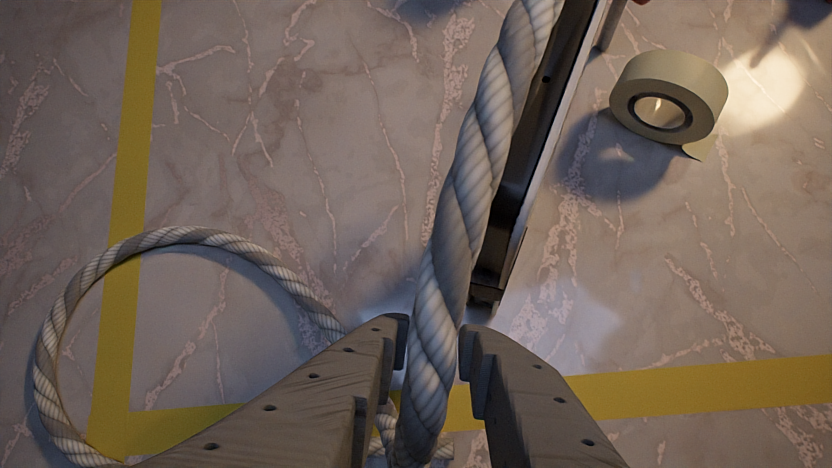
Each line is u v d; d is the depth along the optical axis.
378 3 0.342
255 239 0.301
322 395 0.070
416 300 0.097
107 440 0.276
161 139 0.329
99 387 0.285
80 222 0.318
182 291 0.297
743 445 0.243
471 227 0.094
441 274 0.094
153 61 0.348
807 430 0.242
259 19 0.349
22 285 0.309
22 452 0.279
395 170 0.305
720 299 0.263
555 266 0.277
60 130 0.340
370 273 0.288
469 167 0.093
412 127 0.312
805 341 0.253
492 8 0.331
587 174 0.291
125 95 0.342
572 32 0.128
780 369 0.250
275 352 0.280
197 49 0.347
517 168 0.119
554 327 0.268
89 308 0.300
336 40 0.337
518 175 0.119
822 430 0.241
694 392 0.252
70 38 0.362
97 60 0.354
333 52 0.334
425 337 0.097
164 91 0.340
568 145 0.297
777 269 0.264
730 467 0.241
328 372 0.076
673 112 0.278
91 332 0.296
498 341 0.095
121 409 0.280
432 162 0.303
